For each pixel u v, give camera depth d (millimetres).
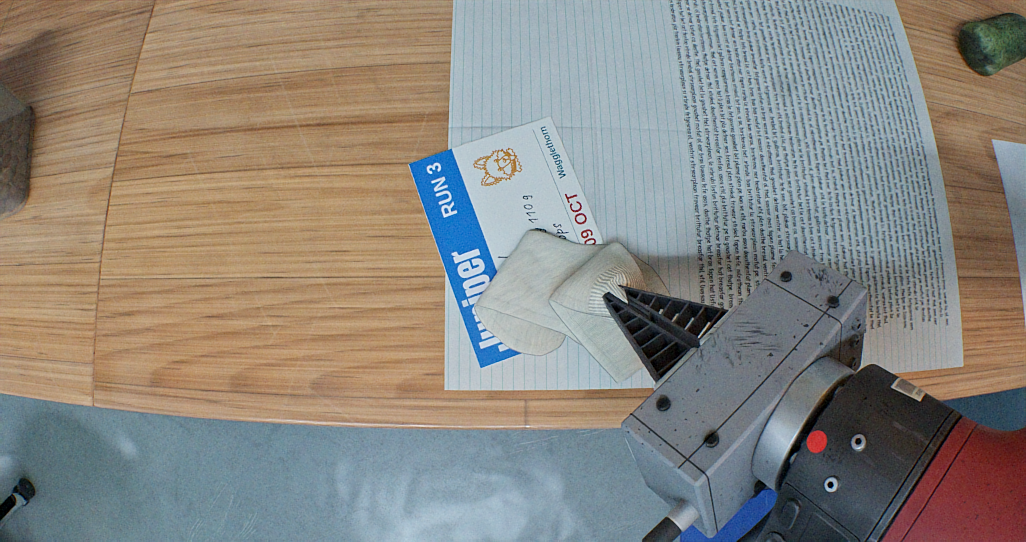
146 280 430
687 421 255
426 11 465
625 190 437
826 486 210
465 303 423
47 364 419
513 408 413
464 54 457
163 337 422
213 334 423
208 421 1293
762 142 444
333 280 429
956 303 421
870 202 436
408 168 442
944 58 463
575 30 460
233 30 466
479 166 439
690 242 431
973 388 410
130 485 1265
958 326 418
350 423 412
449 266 427
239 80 457
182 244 434
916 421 200
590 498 1264
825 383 239
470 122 447
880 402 214
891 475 193
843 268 427
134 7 475
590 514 1258
